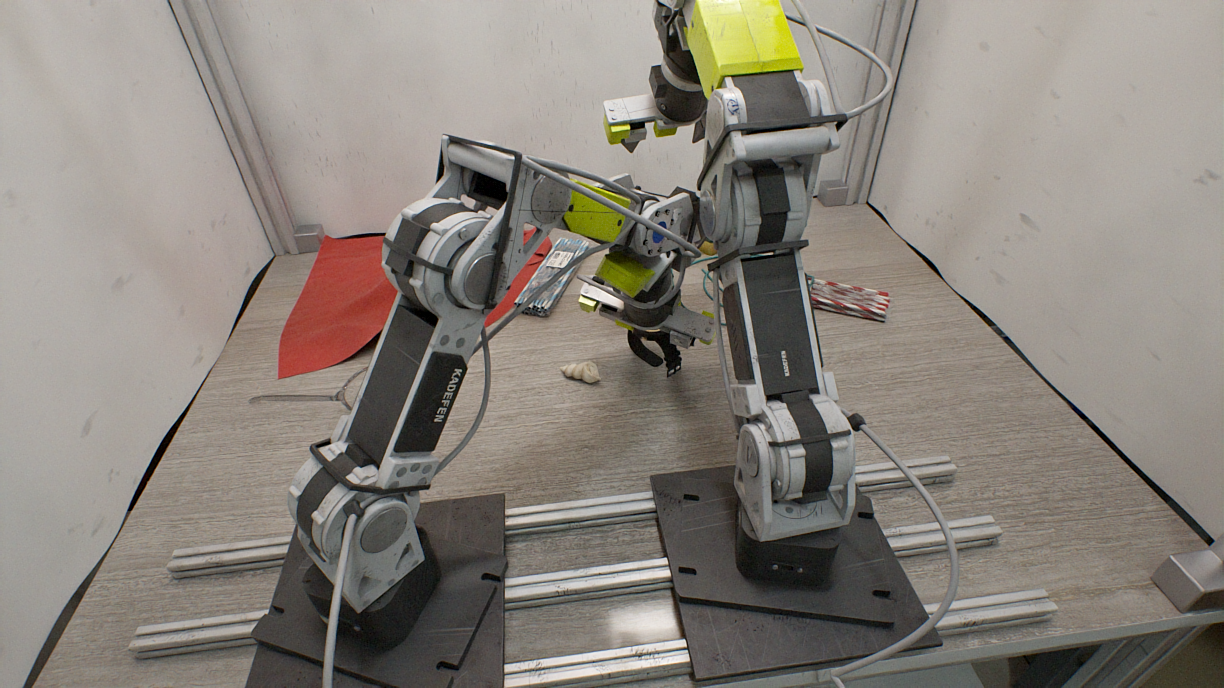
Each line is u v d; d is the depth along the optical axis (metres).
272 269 1.049
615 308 0.752
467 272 0.416
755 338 0.497
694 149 1.102
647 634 0.546
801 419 0.474
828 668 0.519
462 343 0.456
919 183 0.999
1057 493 0.647
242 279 0.987
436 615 0.529
